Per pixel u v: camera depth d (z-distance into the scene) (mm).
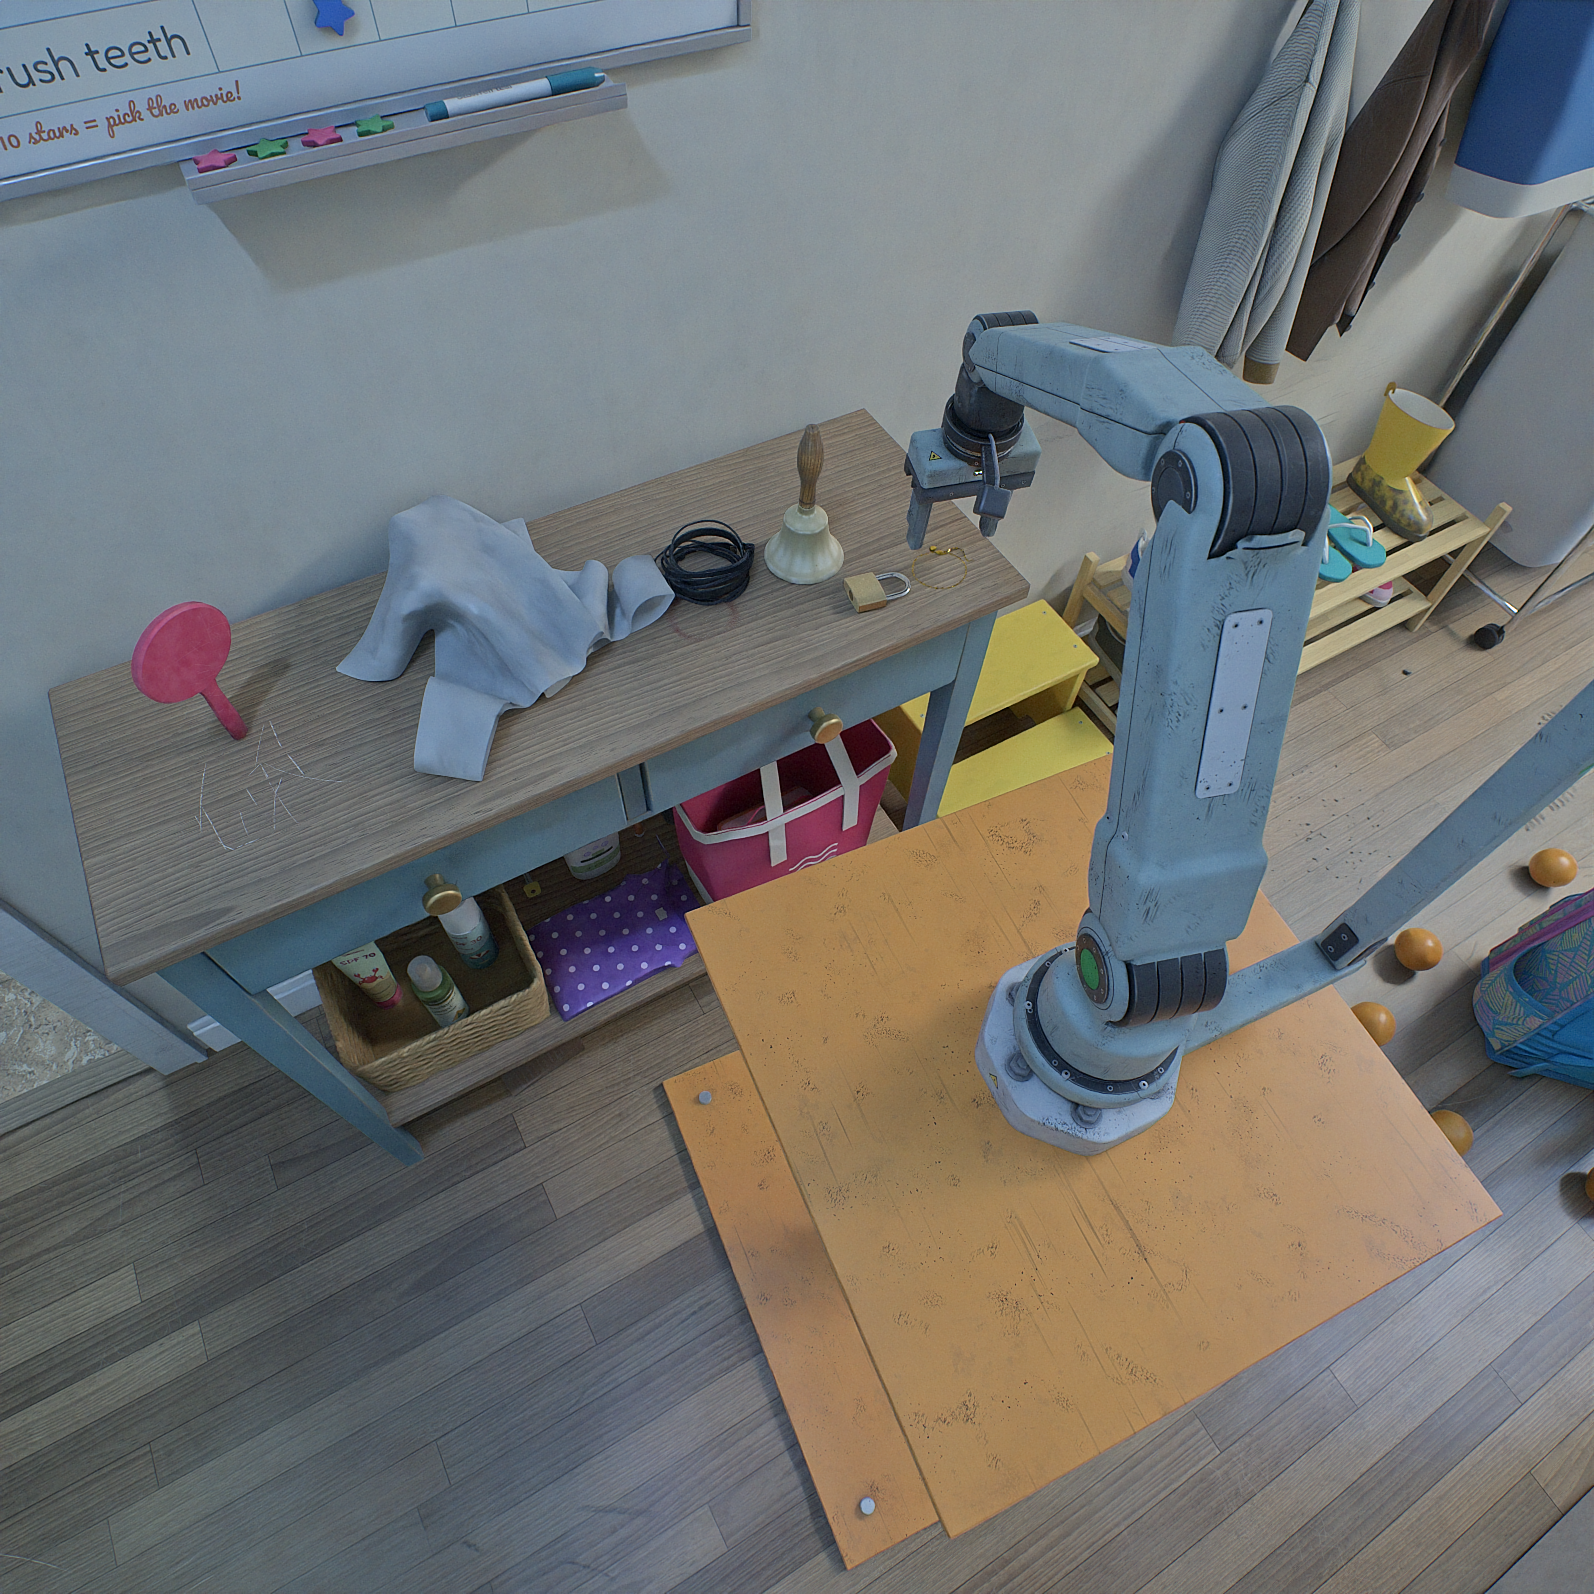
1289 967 865
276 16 653
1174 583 536
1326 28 1038
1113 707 1951
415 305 855
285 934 868
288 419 873
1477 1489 1264
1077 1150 850
